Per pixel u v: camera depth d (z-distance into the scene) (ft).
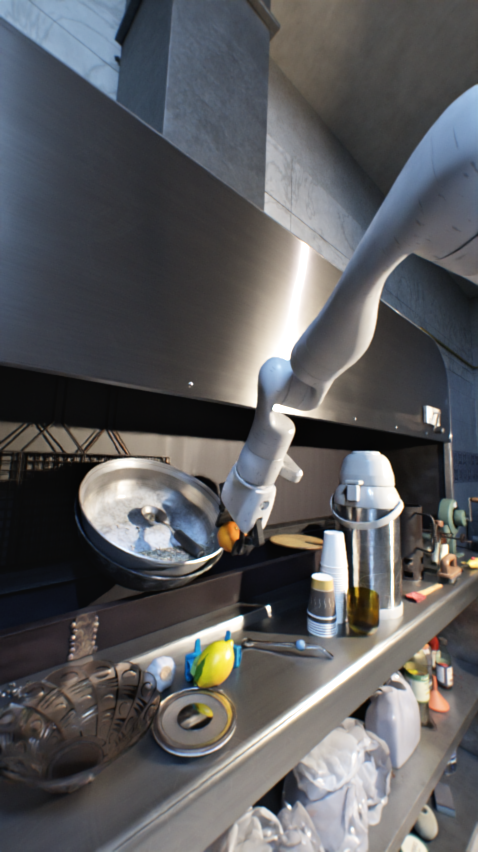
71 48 3.229
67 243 1.681
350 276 0.955
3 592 2.316
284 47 5.264
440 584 3.682
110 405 3.197
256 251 2.640
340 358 1.197
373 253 0.839
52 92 1.686
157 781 1.371
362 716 3.896
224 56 2.819
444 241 0.701
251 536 2.003
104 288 1.791
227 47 2.852
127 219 1.910
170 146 2.155
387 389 4.071
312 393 1.556
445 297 10.848
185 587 2.535
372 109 6.139
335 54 5.330
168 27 2.495
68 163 1.712
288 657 2.265
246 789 1.515
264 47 3.199
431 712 3.999
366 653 2.350
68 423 2.937
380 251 0.811
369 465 3.099
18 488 2.561
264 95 3.148
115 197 1.870
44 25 3.077
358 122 6.383
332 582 2.666
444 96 5.878
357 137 6.678
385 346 4.117
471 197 0.622
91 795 1.305
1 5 2.853
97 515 2.674
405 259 8.728
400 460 6.111
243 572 2.934
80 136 1.763
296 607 3.030
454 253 0.723
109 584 2.830
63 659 1.963
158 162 2.081
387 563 2.926
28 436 2.727
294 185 5.575
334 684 2.036
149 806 1.272
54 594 2.552
